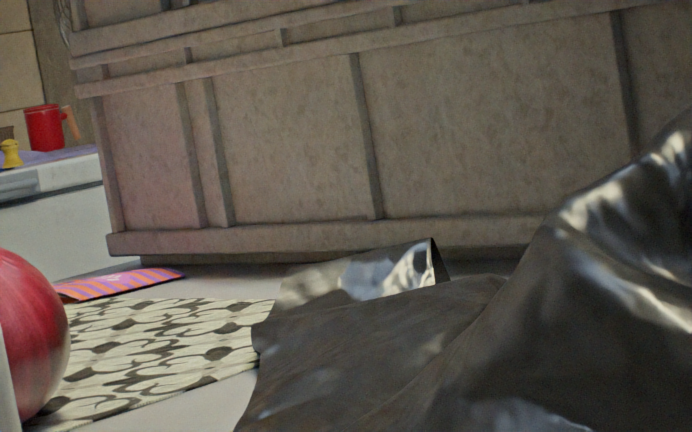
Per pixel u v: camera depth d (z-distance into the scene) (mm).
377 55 687
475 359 337
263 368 480
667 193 347
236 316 625
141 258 864
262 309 632
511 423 310
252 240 767
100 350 597
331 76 711
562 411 302
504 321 334
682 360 291
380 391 421
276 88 741
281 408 415
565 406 302
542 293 324
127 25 807
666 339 296
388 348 446
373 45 675
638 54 583
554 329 315
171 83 793
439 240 672
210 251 794
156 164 826
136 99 827
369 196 700
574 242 329
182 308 670
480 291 506
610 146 602
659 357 294
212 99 777
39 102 3886
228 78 767
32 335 453
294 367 458
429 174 678
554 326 315
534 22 609
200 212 799
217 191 782
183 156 797
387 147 694
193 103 791
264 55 730
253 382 492
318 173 731
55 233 3087
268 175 759
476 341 343
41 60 3848
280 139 747
